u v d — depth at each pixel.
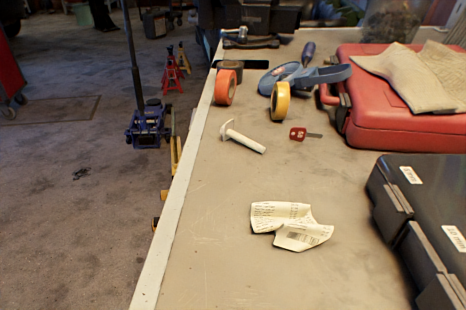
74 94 3.049
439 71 0.482
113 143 2.292
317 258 0.314
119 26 5.208
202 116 0.565
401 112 0.411
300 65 0.580
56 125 2.562
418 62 0.445
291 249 0.319
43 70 3.660
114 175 1.986
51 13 6.437
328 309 0.272
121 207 1.750
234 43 0.864
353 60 0.558
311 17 1.438
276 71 0.599
